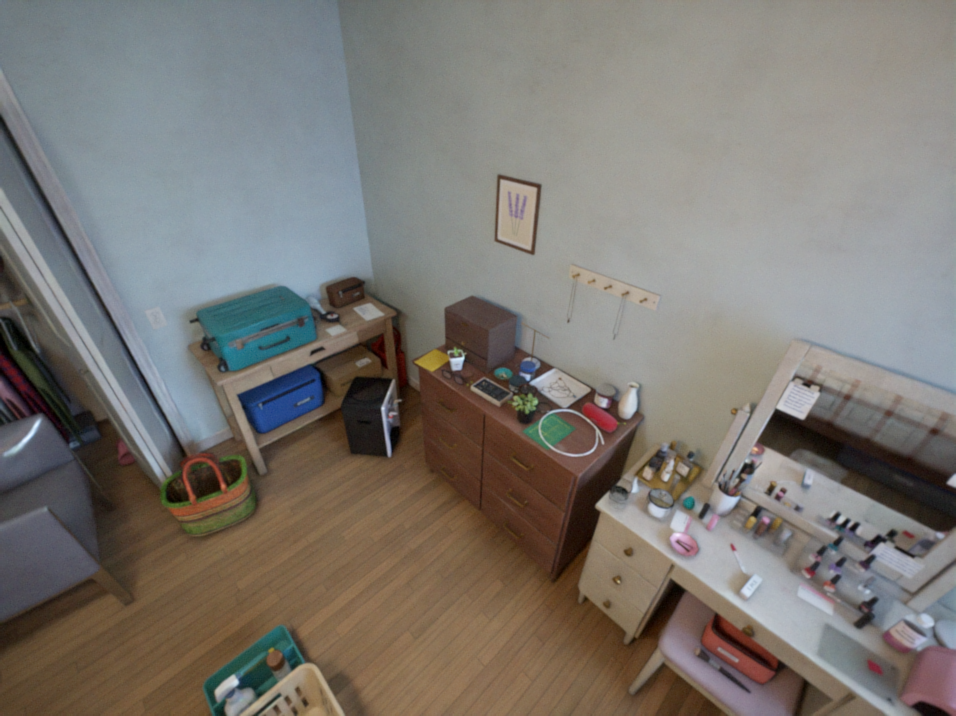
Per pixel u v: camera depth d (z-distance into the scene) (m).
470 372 2.063
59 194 1.822
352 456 2.759
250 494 2.340
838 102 1.046
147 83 1.869
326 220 2.695
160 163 2.017
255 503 2.411
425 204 2.354
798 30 1.046
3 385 2.171
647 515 1.543
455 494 2.527
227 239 2.355
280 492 2.528
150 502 2.465
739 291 1.375
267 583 2.094
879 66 0.975
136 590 2.062
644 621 1.700
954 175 0.959
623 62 1.356
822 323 1.247
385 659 1.835
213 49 1.970
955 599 1.279
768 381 1.419
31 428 1.973
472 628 1.937
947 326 1.062
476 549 2.247
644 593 1.605
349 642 1.887
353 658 1.837
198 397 2.625
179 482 2.297
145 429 2.096
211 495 2.159
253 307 2.322
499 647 1.876
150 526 2.341
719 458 1.554
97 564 1.818
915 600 1.270
